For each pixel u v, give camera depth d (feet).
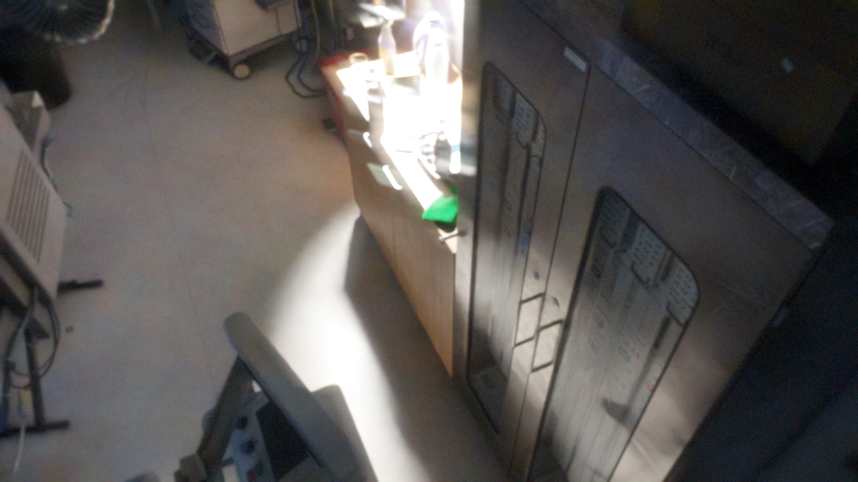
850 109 2.407
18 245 5.037
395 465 8.317
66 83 13.784
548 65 3.904
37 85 13.124
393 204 8.704
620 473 4.819
